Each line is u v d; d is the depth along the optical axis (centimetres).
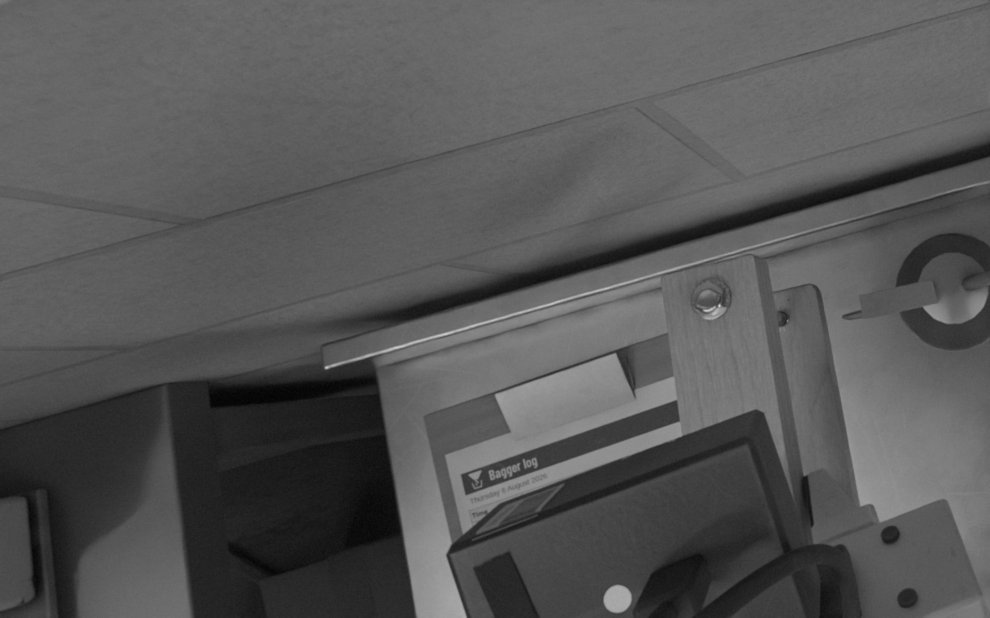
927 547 29.4
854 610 23.3
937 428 72.4
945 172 70.1
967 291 62.9
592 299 70.7
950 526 30.0
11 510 69.3
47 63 26.1
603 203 58.1
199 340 63.4
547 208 55.6
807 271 74.9
